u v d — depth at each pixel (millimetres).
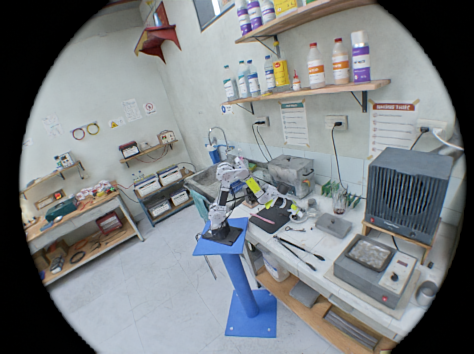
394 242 778
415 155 651
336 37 830
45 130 2080
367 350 888
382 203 727
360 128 953
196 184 1791
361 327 1014
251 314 1371
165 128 3030
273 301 1471
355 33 647
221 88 1738
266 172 1676
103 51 2259
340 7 687
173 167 2835
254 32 923
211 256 2070
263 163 1722
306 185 1214
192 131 2741
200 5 1499
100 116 2456
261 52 1213
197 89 2090
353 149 1035
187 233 2523
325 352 1077
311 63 834
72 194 2419
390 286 550
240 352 1201
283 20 785
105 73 2354
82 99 2272
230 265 1118
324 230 948
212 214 976
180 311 1570
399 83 722
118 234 2503
